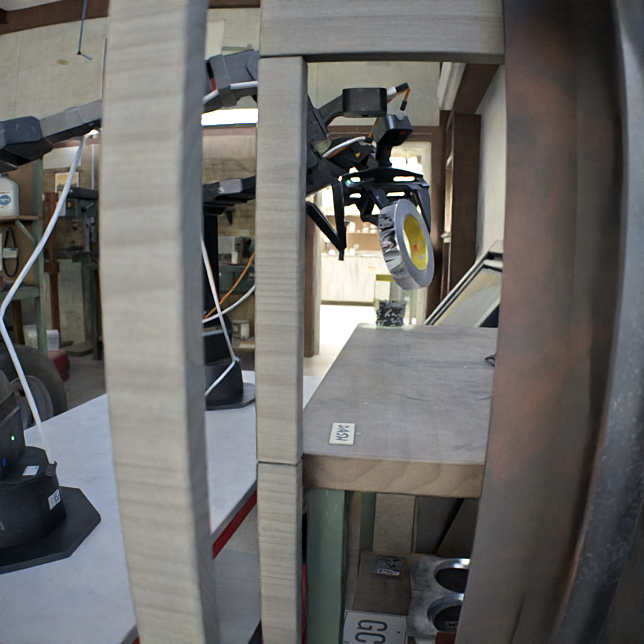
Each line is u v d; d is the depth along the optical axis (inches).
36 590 17.07
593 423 13.80
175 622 9.27
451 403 26.02
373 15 15.50
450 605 44.72
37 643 14.14
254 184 37.50
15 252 96.98
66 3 193.68
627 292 8.87
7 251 97.27
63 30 200.34
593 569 9.96
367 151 31.13
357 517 81.33
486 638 16.10
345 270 358.57
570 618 10.13
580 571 9.87
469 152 149.35
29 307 213.98
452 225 153.56
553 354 14.36
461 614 15.93
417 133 186.72
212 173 192.41
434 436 21.42
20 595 16.54
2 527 18.94
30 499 19.82
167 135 7.78
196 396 8.91
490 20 14.96
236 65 19.87
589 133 13.10
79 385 150.53
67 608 16.38
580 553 9.76
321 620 21.27
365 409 24.94
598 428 13.58
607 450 9.39
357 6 15.52
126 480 8.86
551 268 13.96
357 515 81.97
